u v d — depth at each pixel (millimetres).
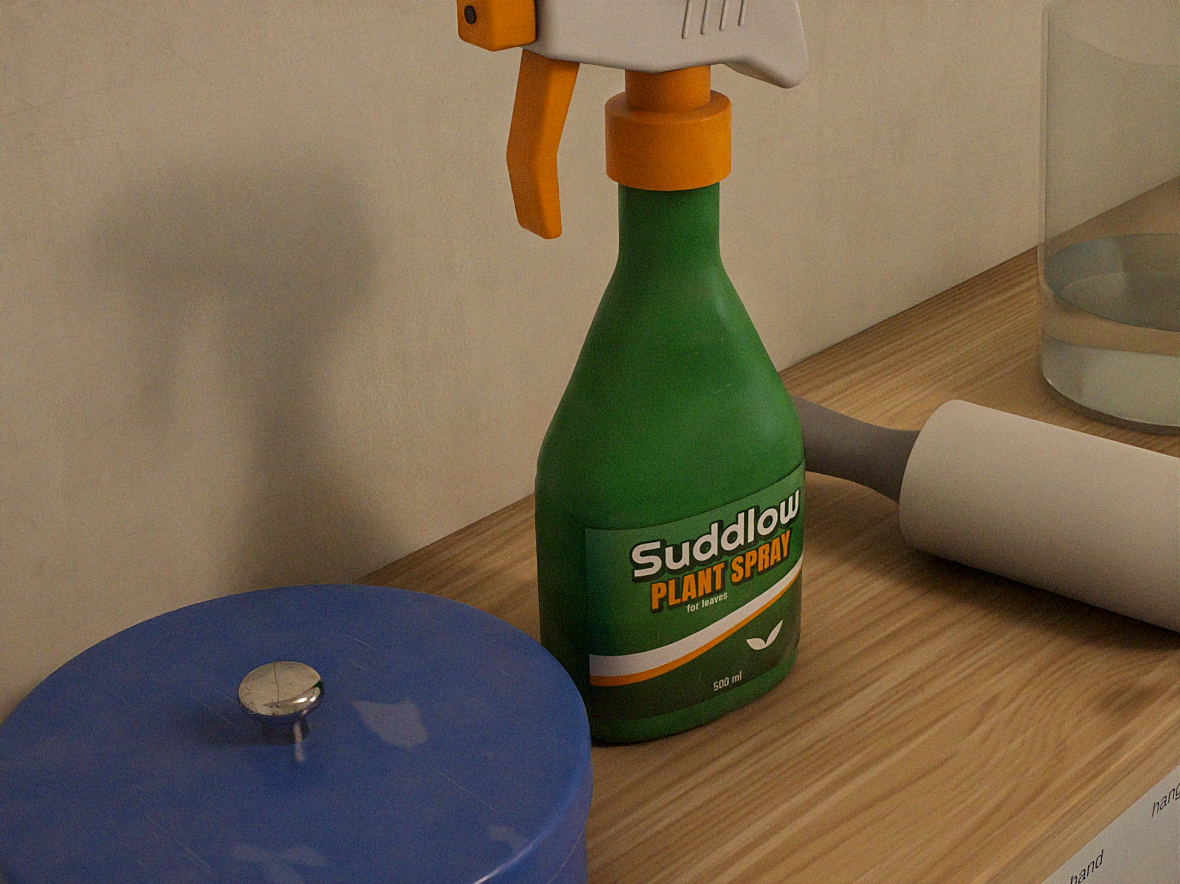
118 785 450
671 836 510
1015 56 825
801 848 504
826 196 759
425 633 506
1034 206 876
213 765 455
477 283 635
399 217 601
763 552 537
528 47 457
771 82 498
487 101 612
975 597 612
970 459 601
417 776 449
